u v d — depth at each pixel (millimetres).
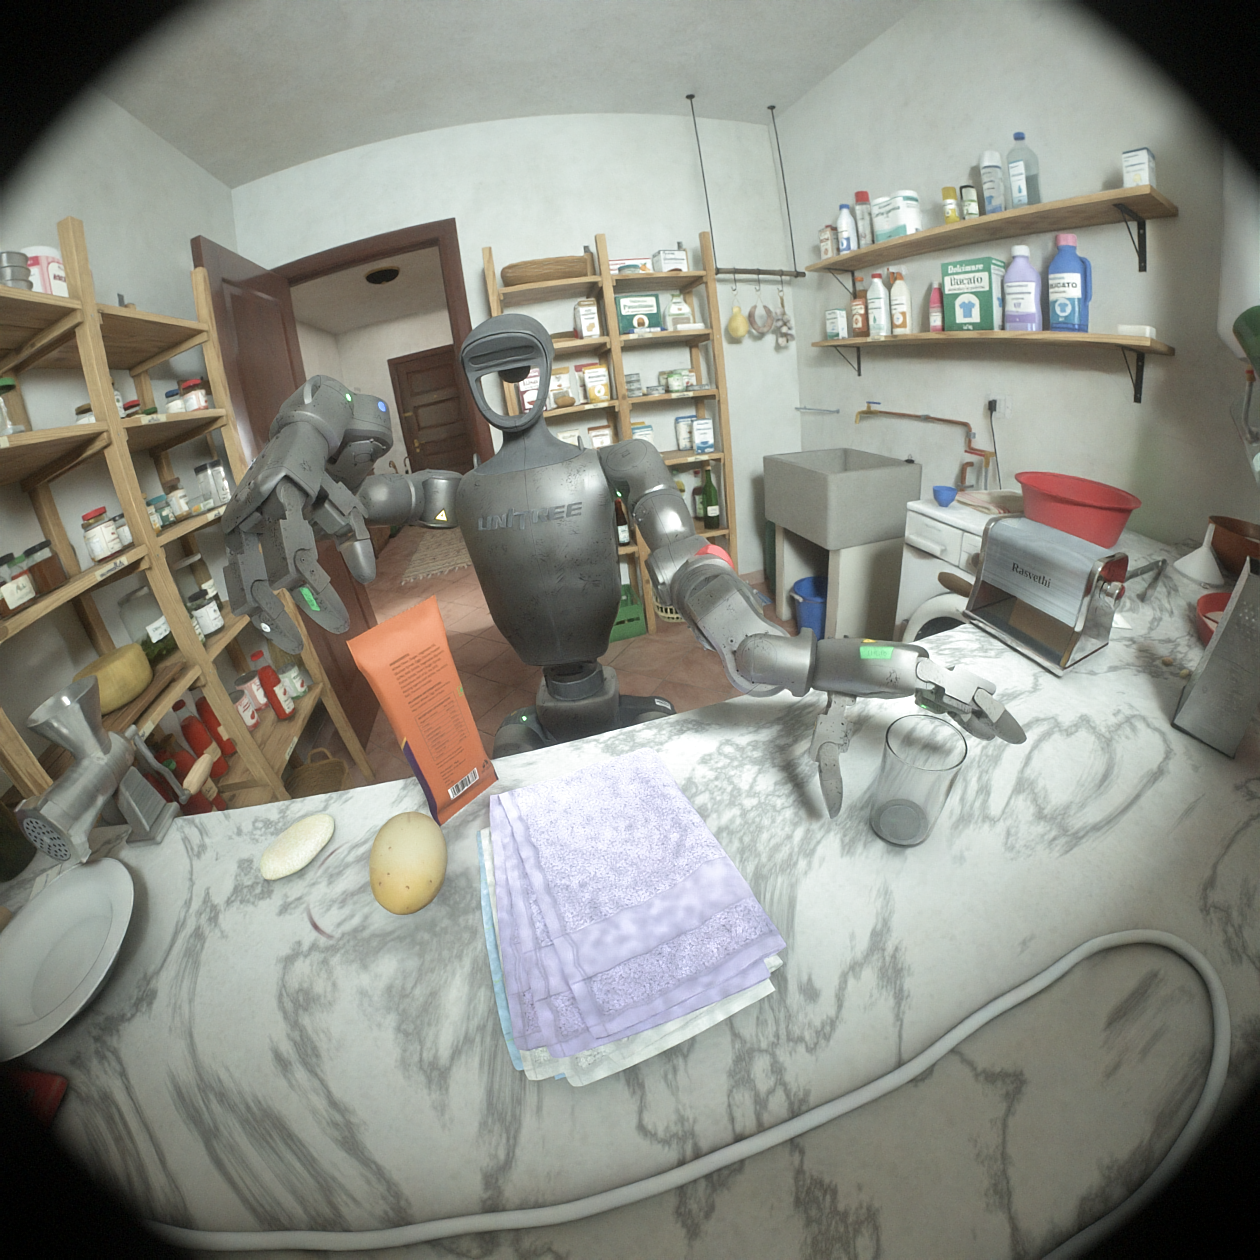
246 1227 98
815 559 2315
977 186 943
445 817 398
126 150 610
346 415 316
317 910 312
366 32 706
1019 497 1176
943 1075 166
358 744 1649
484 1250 114
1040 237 847
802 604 2148
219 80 640
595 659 763
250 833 387
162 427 805
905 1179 124
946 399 1487
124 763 347
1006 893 254
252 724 1247
